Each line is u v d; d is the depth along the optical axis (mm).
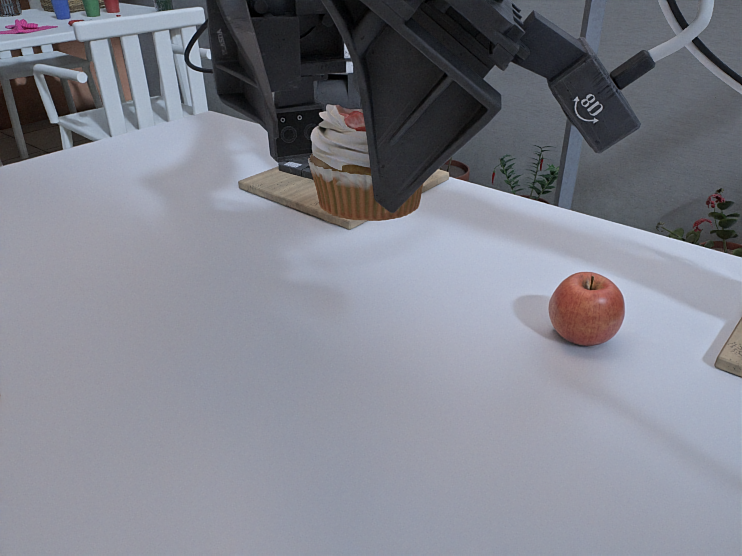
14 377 531
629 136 2228
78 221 800
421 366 536
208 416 487
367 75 272
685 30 273
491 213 802
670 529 392
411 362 541
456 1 256
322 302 626
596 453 448
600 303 526
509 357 545
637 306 611
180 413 490
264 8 418
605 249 713
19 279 674
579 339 542
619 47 2132
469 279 660
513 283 652
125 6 3113
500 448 453
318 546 386
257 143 1058
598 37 1177
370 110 279
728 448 450
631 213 2336
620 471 433
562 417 480
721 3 1892
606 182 2352
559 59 283
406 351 554
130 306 625
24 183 916
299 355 552
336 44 463
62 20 2731
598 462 440
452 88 270
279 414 487
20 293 649
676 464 438
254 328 589
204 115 1209
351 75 769
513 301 622
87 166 974
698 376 519
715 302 615
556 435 464
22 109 3838
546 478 429
